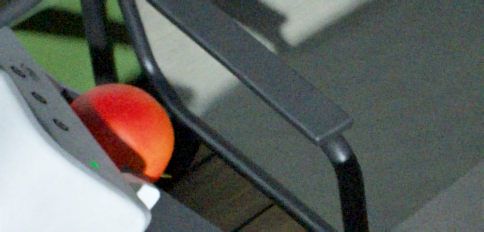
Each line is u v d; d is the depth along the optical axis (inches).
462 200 43.69
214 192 85.04
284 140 63.98
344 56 68.68
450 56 67.63
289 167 62.40
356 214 52.18
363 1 71.35
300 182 61.53
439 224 43.05
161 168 27.15
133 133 26.50
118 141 26.42
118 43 77.30
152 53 66.54
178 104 66.30
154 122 26.86
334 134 50.56
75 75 76.21
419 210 43.51
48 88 25.64
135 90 27.14
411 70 67.23
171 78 66.88
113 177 23.86
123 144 26.45
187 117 65.72
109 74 69.10
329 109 51.12
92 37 66.71
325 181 61.49
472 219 43.11
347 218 52.40
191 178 86.00
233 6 68.65
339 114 50.90
